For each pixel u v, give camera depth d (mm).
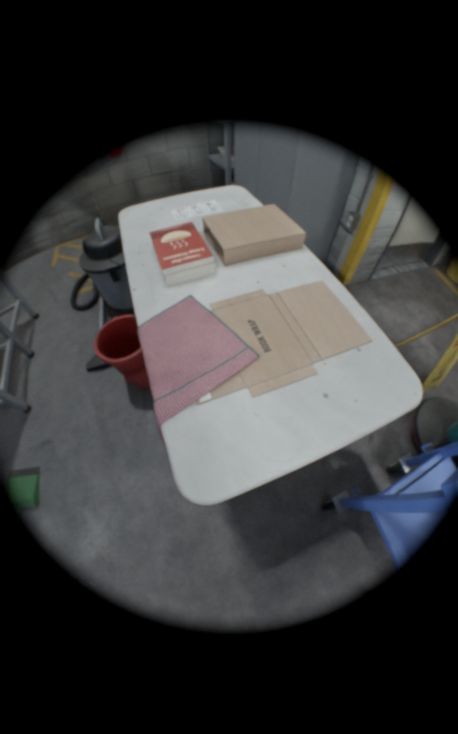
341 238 1506
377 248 1455
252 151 1320
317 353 525
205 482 399
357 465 1089
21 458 1102
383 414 454
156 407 464
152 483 1064
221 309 593
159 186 2068
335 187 1202
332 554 905
